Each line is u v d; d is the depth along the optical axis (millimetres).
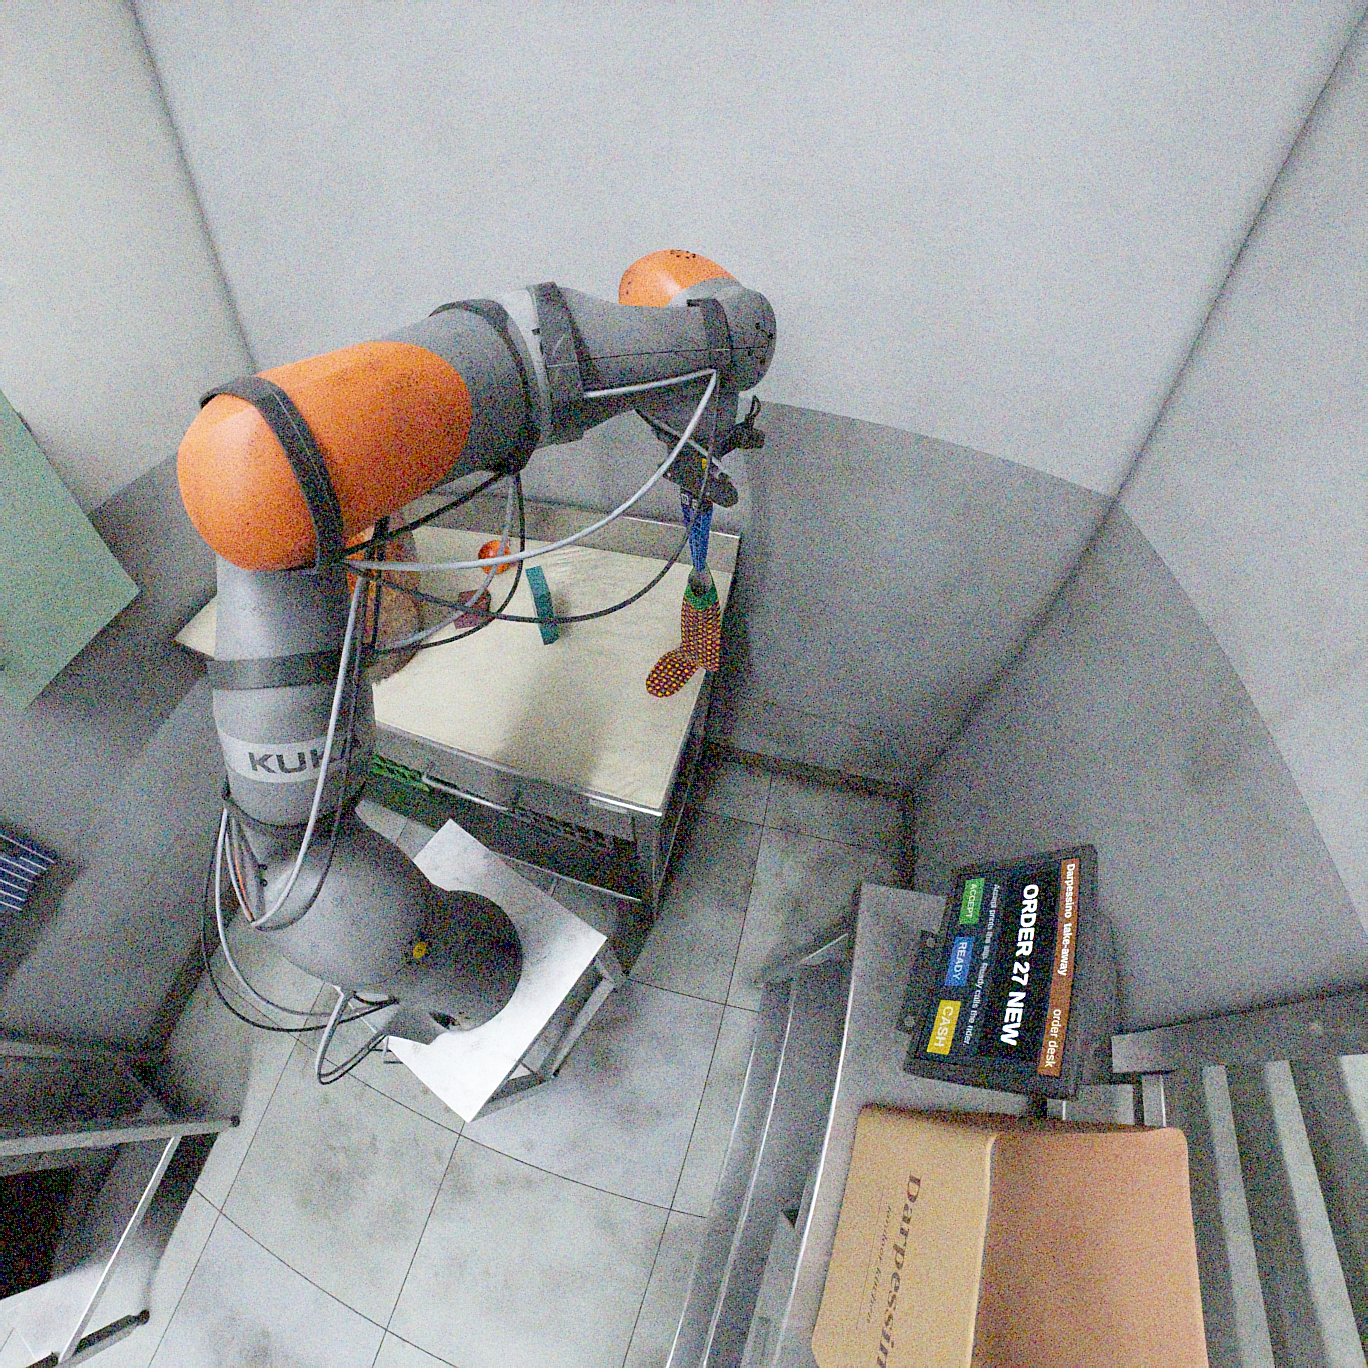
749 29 375
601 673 916
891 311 649
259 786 291
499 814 1381
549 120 520
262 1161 787
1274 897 294
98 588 637
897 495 894
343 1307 586
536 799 877
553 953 721
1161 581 581
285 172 593
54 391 527
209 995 1066
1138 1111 328
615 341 327
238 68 425
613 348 329
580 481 1080
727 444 555
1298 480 319
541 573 906
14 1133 339
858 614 1142
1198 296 418
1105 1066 407
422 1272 684
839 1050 476
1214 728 440
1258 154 258
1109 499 724
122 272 557
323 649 312
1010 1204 304
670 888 1466
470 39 418
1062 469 728
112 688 818
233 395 185
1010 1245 271
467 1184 860
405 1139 917
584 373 330
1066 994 309
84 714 747
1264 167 263
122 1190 518
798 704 1443
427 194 635
